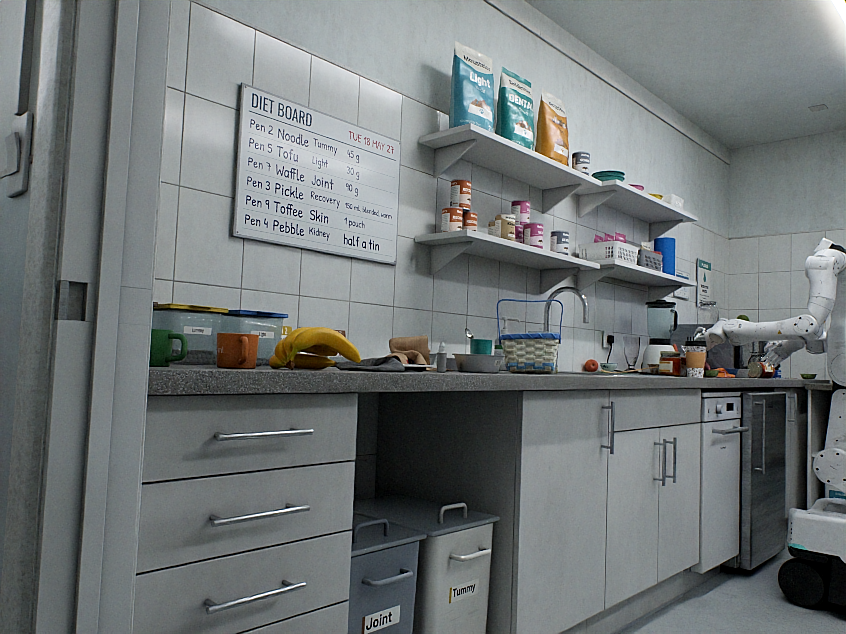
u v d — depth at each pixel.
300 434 1.267
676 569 2.614
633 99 3.677
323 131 2.099
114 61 0.903
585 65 3.296
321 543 1.354
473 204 2.664
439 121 2.523
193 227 1.793
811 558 2.694
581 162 2.866
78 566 0.866
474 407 1.987
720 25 3.092
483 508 1.939
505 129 2.580
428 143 2.431
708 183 4.502
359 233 2.203
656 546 2.486
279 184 1.977
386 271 2.310
